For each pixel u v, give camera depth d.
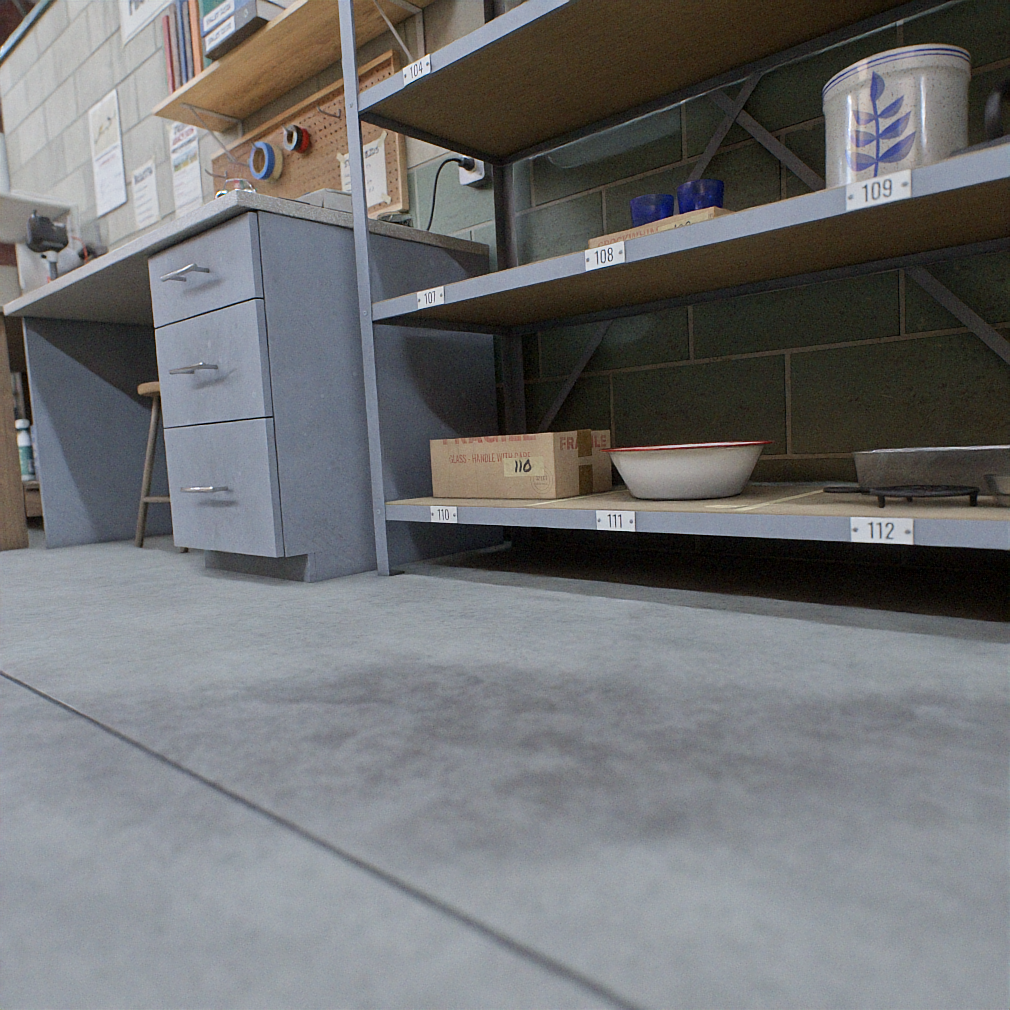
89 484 2.501
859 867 0.462
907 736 0.648
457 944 0.411
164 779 0.642
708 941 0.403
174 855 0.518
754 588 1.270
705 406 1.603
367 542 1.654
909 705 0.717
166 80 2.515
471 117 1.605
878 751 0.622
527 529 1.918
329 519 1.580
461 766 0.636
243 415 1.520
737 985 0.370
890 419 1.369
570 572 1.510
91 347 2.498
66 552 2.303
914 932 0.401
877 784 0.566
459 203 2.008
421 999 0.372
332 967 0.398
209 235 1.536
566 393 1.797
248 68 2.285
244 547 1.569
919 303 1.320
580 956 0.396
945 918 0.411
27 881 0.496
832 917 0.417
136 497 2.613
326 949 0.413
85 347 2.484
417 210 2.117
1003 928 0.400
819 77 1.390
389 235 1.678
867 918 0.414
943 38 1.258
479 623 1.130
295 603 1.350
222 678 0.922
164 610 1.351
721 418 1.582
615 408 1.751
